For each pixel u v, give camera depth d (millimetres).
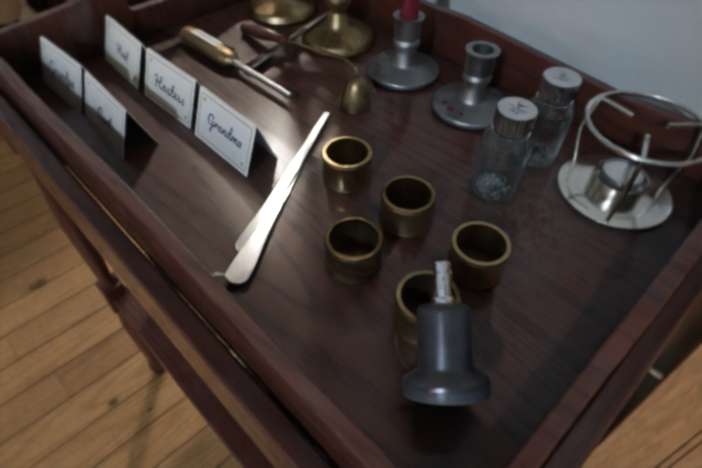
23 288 1248
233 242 425
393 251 421
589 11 532
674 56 496
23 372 1101
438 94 560
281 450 310
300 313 379
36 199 1454
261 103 560
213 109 488
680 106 436
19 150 562
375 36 665
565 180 476
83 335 1163
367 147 461
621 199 410
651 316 278
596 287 400
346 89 537
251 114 546
